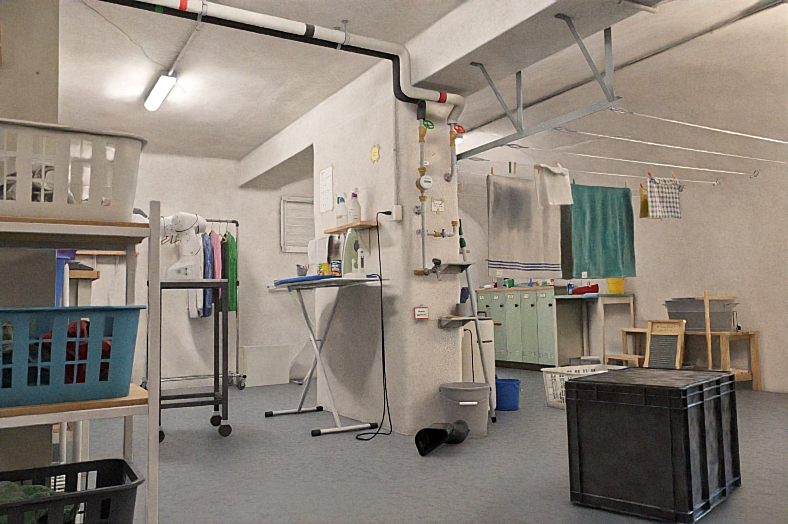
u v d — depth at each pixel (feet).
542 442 10.759
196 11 9.604
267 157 18.449
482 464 9.341
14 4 5.758
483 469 9.056
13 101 5.697
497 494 7.853
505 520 6.905
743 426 11.894
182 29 11.072
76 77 13.258
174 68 12.560
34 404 4.610
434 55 11.031
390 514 7.172
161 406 11.382
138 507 7.649
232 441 11.343
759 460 9.356
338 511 7.315
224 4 10.201
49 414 4.474
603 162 18.497
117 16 10.566
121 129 17.018
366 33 11.343
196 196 20.066
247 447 10.820
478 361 13.313
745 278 17.018
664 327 17.377
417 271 11.851
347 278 11.222
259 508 7.490
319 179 15.204
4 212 4.599
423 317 11.808
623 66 13.555
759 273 16.674
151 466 4.764
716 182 16.733
